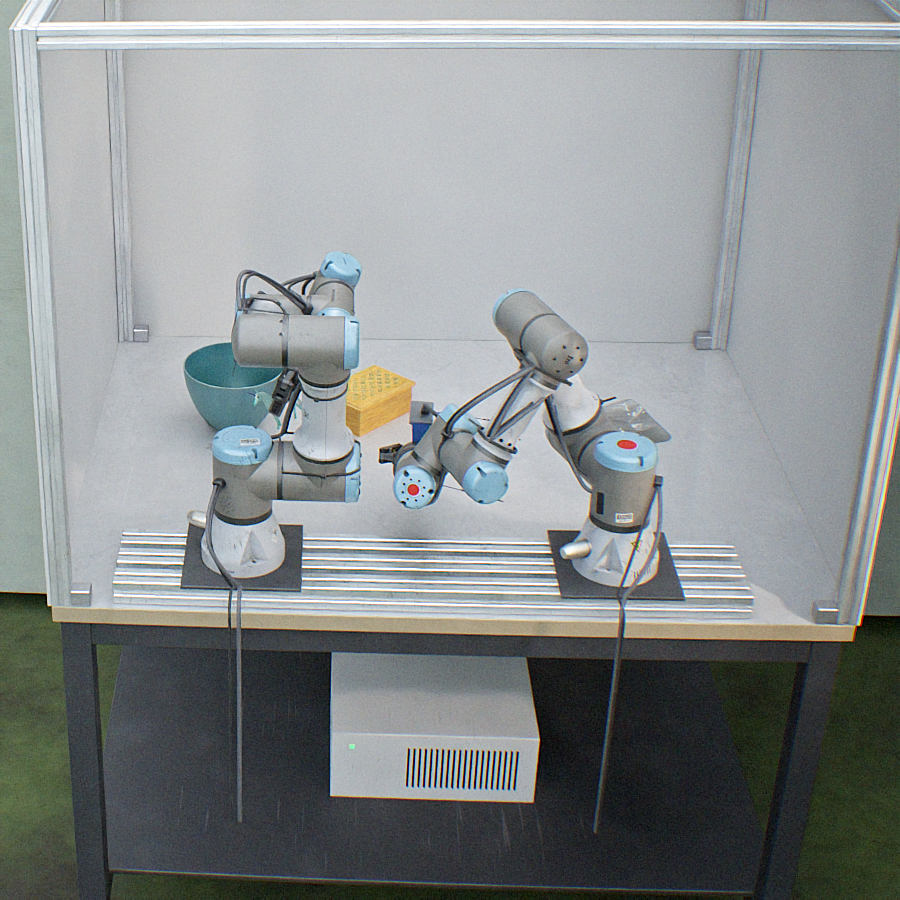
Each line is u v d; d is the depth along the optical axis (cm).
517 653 249.8
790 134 278.9
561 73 307.2
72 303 273.3
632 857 279.3
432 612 248.8
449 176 318.2
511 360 323.0
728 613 242.9
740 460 284.7
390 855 283.1
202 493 283.0
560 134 312.1
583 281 323.8
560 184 316.2
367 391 300.5
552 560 252.7
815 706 247.8
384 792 295.8
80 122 280.1
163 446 298.3
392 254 326.2
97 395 305.9
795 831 258.0
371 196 321.7
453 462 241.2
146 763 308.1
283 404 271.0
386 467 288.2
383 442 296.2
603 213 317.5
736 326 315.0
